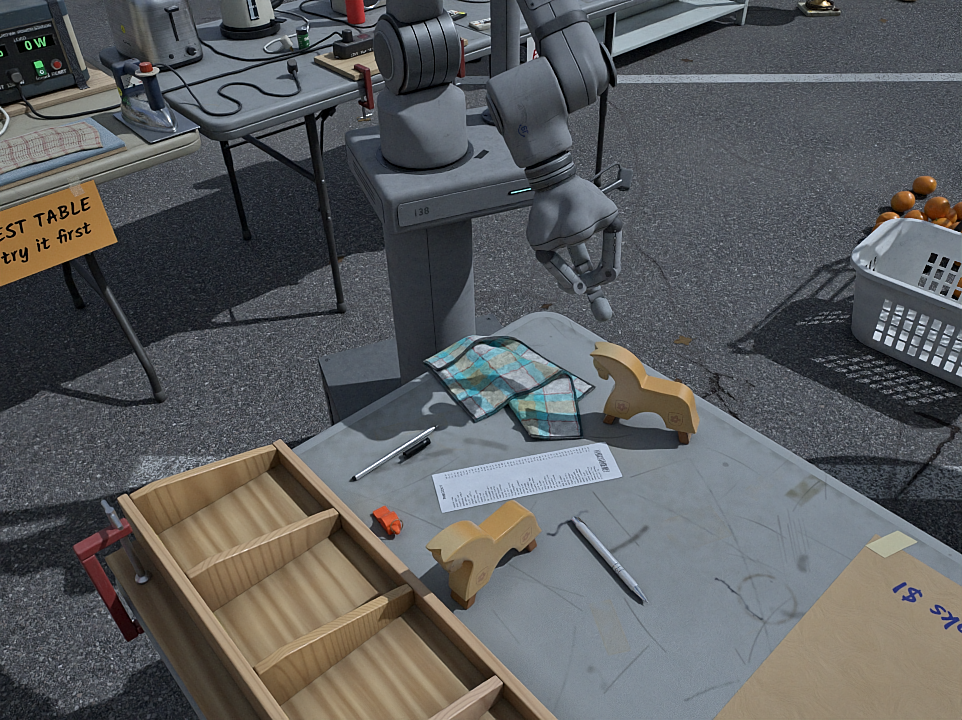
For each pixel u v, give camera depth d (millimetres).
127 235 2968
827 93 3866
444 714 735
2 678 1626
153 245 2910
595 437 1089
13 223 1707
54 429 2182
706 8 4540
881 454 2050
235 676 783
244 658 754
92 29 4853
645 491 1014
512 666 835
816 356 2354
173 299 2645
